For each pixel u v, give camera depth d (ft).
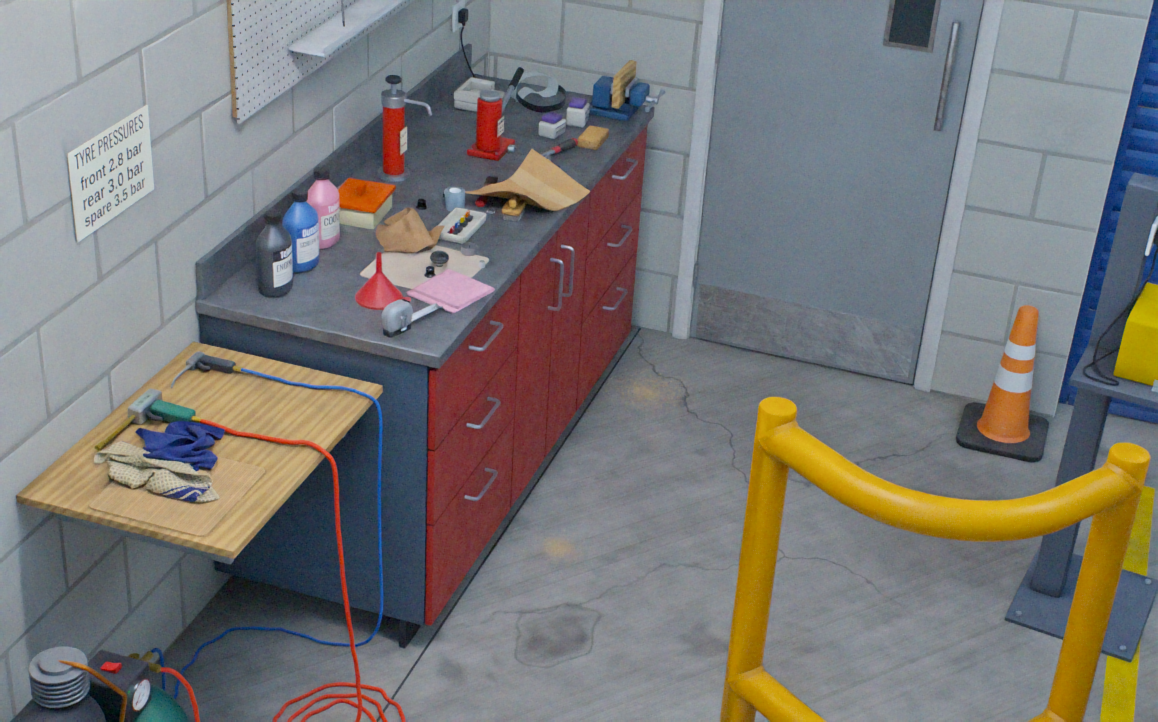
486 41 18.663
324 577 14.587
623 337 18.813
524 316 15.130
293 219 13.883
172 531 11.525
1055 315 18.128
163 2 12.254
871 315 18.805
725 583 15.750
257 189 14.236
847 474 11.199
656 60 18.211
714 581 15.765
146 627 14.027
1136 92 17.128
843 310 18.884
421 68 17.058
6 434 11.532
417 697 14.160
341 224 14.935
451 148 16.506
